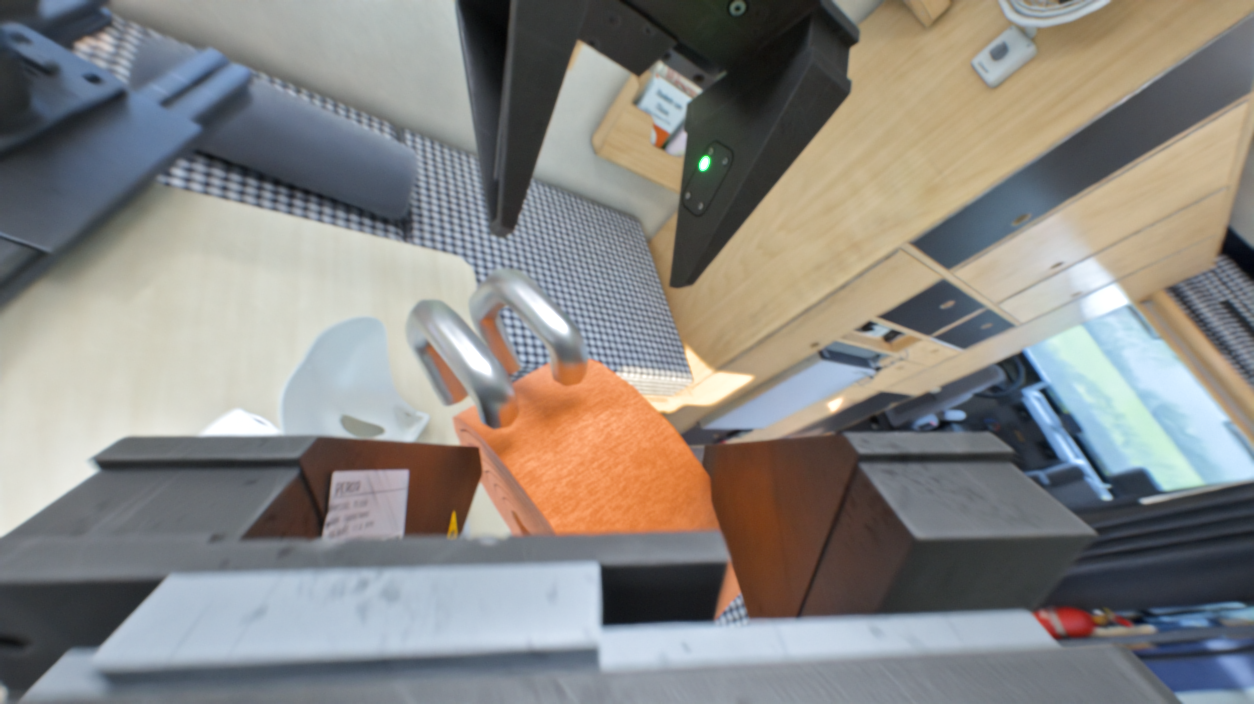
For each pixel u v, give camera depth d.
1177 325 1.725
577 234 1.200
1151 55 0.679
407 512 0.092
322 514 0.064
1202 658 1.444
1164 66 0.669
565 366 0.133
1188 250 1.421
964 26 0.871
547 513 0.128
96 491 0.054
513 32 0.117
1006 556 0.057
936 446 0.068
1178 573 1.683
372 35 0.848
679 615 0.050
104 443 0.326
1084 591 1.863
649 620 0.050
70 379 0.331
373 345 0.428
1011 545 0.056
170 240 0.411
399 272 0.541
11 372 0.315
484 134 0.152
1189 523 1.642
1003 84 0.818
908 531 0.056
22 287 0.333
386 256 0.540
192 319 0.393
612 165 1.250
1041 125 0.773
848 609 0.068
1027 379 2.978
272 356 0.417
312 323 0.453
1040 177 0.848
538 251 1.074
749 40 0.173
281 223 0.481
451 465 0.121
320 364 0.373
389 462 0.084
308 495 0.061
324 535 0.064
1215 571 1.612
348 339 0.400
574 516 0.130
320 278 0.479
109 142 0.377
